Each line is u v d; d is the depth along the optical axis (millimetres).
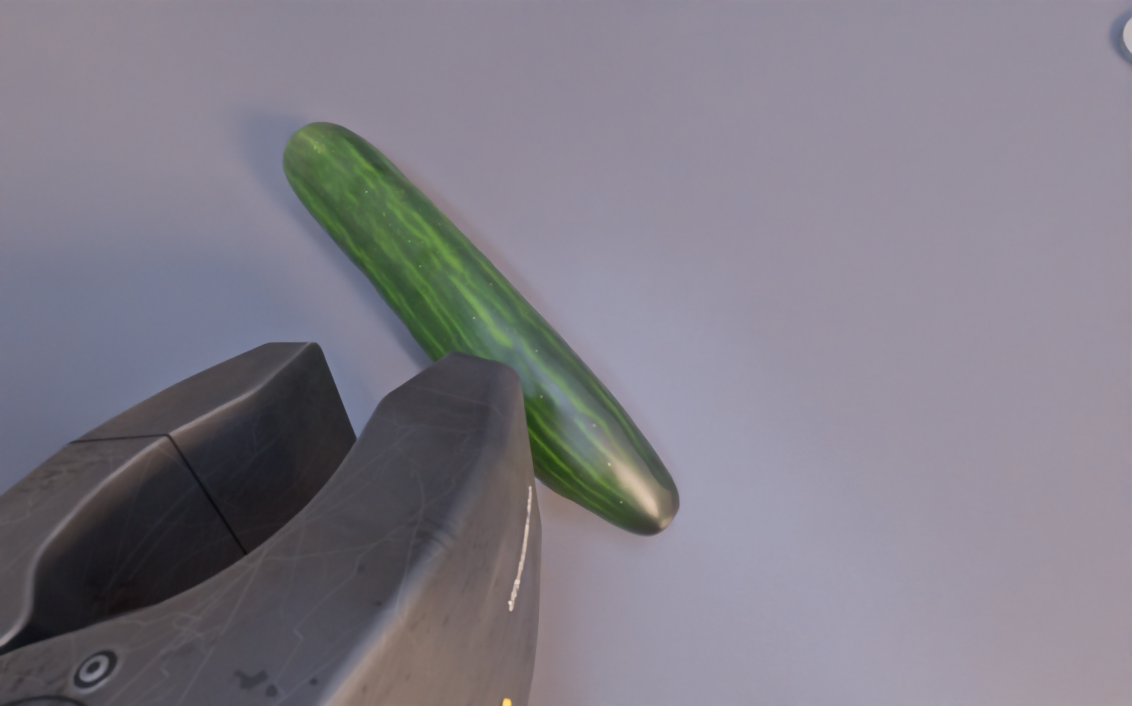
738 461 201
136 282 252
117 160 277
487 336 183
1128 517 183
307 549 86
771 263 225
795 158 239
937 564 184
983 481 191
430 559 84
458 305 188
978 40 250
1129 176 222
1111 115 232
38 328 249
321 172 217
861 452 198
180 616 79
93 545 98
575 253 235
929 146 235
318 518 90
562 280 231
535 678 185
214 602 80
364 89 276
